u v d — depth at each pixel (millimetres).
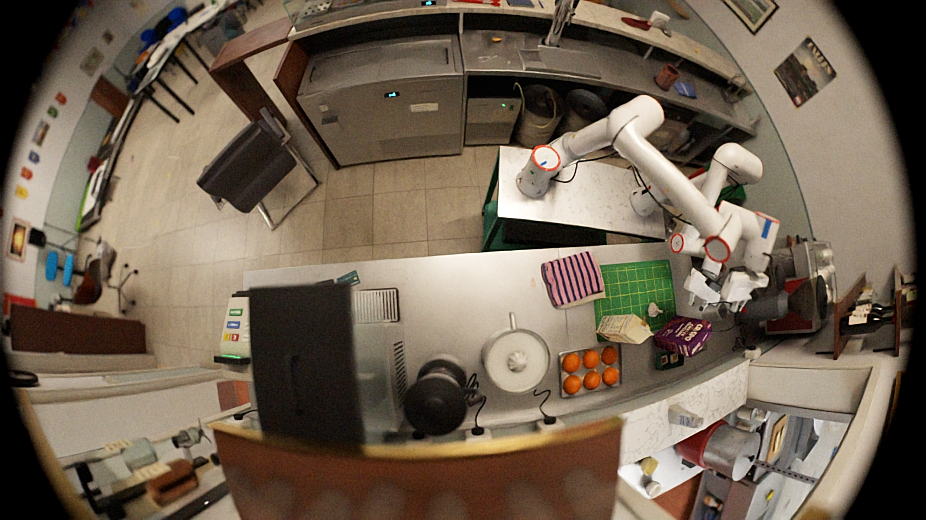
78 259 1839
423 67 1286
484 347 916
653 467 836
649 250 1042
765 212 1428
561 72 1217
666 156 2054
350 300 461
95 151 1989
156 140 2210
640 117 569
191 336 1785
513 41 1279
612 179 1198
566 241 1664
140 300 1810
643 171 584
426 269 1010
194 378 1324
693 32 1564
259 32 1086
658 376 944
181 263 1905
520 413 921
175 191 2048
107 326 1201
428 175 2070
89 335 934
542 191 1132
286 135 1417
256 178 1411
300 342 442
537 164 965
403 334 935
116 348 1276
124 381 750
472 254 1023
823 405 272
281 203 2018
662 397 801
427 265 1012
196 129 2203
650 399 822
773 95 971
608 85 1263
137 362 1429
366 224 1993
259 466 299
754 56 979
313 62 1292
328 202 2021
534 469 314
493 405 927
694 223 520
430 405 569
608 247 1039
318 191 2038
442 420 575
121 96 1957
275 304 453
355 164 2083
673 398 719
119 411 574
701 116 1399
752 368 704
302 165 2052
